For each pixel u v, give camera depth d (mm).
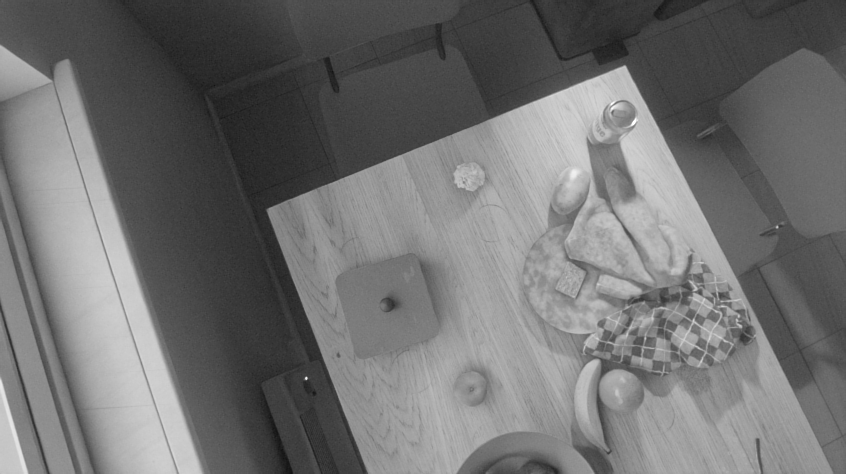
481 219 1031
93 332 703
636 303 981
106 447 677
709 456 959
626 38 1911
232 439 886
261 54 1721
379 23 1244
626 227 1001
